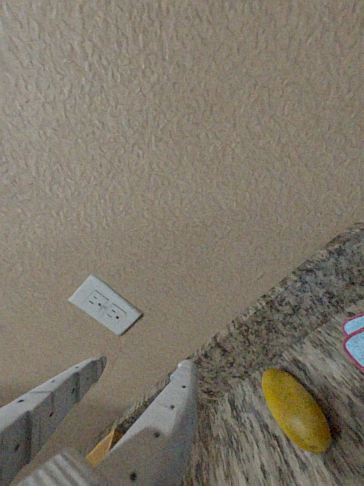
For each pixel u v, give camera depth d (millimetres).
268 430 263
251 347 313
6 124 237
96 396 376
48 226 274
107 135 239
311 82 224
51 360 349
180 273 297
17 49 217
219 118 233
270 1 205
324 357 270
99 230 276
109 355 346
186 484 302
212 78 222
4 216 270
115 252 286
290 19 209
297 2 206
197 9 206
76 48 215
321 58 218
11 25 212
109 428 384
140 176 253
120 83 223
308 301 287
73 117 233
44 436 70
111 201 263
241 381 336
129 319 316
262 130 237
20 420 64
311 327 301
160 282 301
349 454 204
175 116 233
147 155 246
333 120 235
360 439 205
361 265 269
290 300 286
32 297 309
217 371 329
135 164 249
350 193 260
